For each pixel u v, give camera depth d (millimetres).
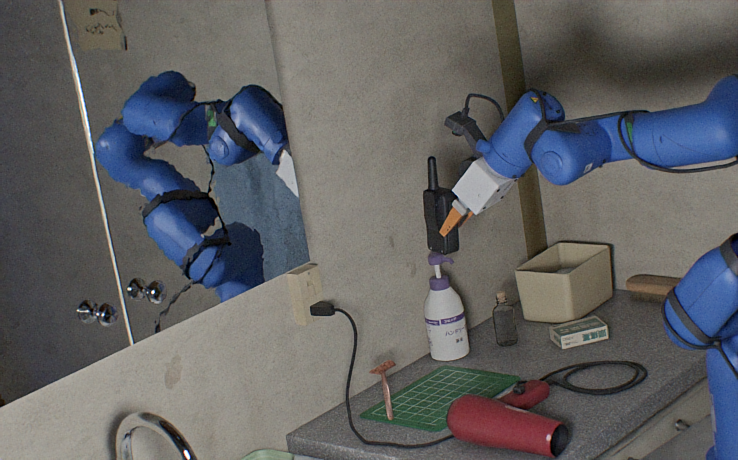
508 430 2488
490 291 3138
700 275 2307
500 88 3115
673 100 2966
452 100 3006
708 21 2863
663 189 3045
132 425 2305
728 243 2280
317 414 2792
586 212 3181
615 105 3054
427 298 2936
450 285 3043
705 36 2877
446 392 2793
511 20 3126
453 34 2994
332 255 2791
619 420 2584
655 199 3064
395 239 2913
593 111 3091
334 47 2755
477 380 2824
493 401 2536
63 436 2378
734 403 2440
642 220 3100
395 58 2876
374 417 2735
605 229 3164
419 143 2944
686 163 2270
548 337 2980
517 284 3063
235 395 2640
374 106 2844
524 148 2416
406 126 2913
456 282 3056
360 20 2799
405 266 2940
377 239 2876
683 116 2242
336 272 2802
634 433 2679
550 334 2961
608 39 3015
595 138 2407
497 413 2509
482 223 3103
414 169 2939
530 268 3100
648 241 3106
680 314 2351
